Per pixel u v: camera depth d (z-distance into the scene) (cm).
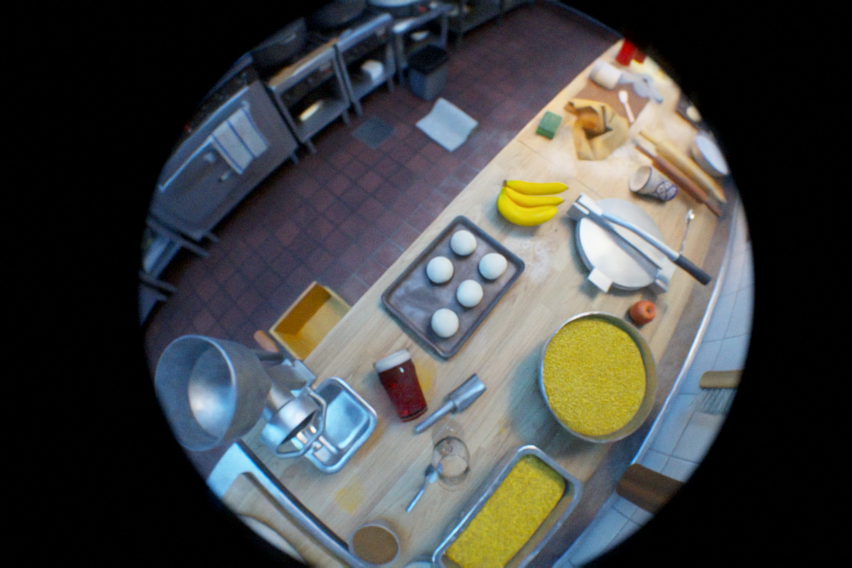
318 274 164.6
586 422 55.6
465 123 188.6
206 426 36.4
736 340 47.9
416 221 175.9
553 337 60.4
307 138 174.1
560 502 51.7
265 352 58.3
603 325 61.3
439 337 67.5
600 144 82.1
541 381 55.1
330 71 151.9
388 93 206.9
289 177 183.2
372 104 203.2
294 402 43.5
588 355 59.2
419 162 188.4
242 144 127.7
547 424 62.8
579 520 51.4
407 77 213.0
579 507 54.7
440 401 63.7
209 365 40.1
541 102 209.0
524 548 48.8
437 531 55.7
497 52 226.3
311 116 178.4
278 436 40.1
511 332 68.5
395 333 67.6
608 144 82.7
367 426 60.6
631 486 42.2
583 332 60.3
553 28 245.1
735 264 61.9
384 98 205.2
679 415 51.4
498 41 231.4
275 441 40.0
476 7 218.8
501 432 62.1
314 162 186.9
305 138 172.8
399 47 180.6
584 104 81.5
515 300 70.7
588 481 58.8
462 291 66.3
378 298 69.9
